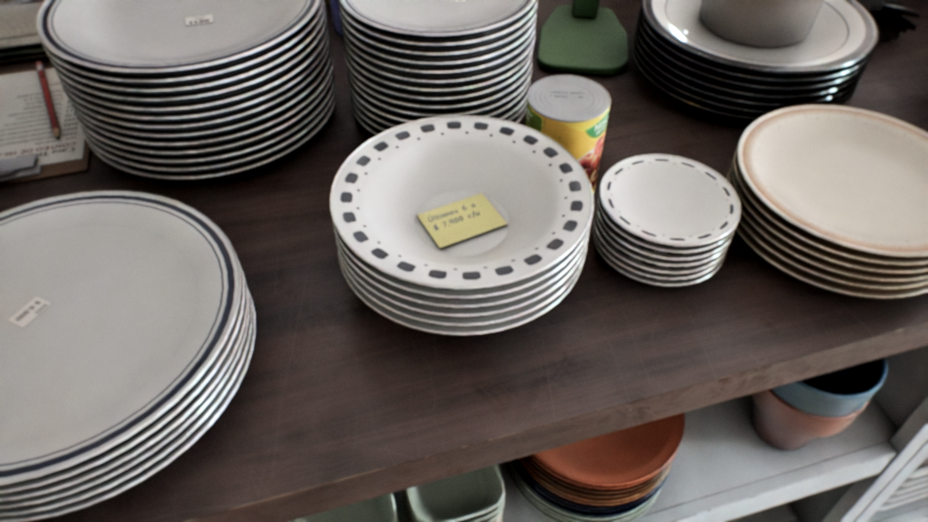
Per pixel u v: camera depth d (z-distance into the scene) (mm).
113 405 469
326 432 526
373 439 522
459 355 575
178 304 535
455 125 635
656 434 835
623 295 621
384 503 779
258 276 635
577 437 560
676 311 608
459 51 661
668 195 626
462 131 632
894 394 984
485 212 599
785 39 771
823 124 691
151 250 574
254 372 563
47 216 588
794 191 629
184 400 473
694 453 962
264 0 732
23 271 561
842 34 793
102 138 689
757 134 672
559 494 827
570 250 525
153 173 699
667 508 909
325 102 750
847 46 767
